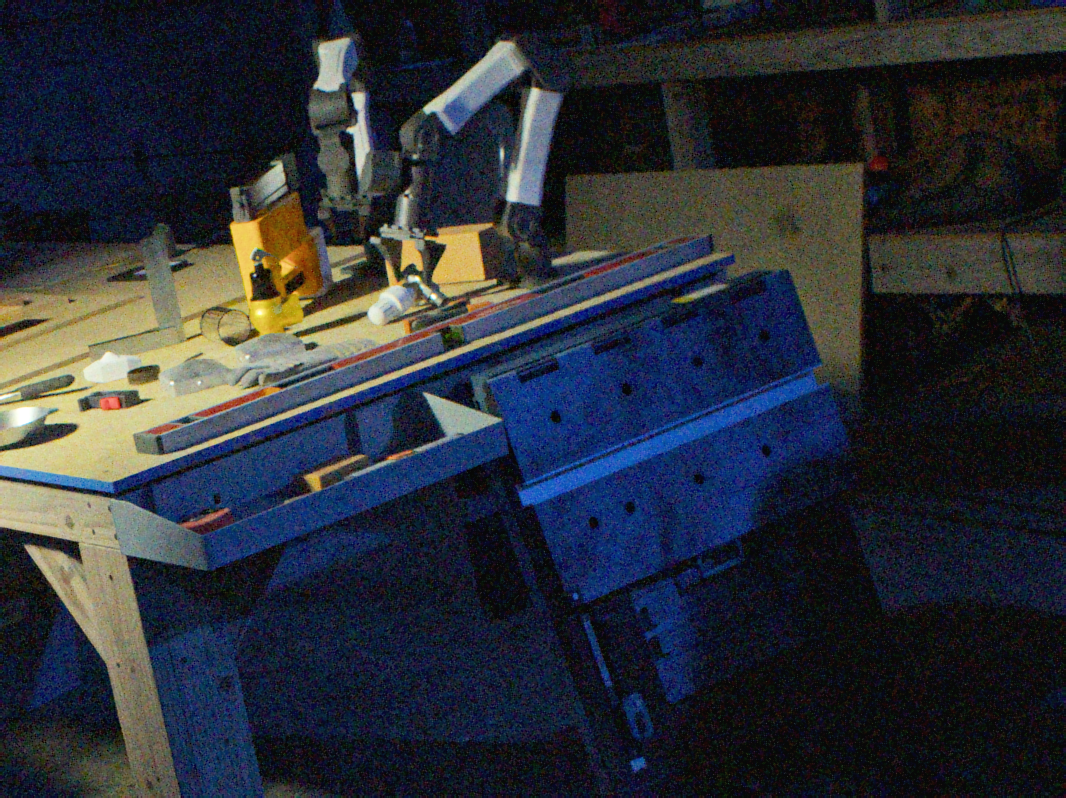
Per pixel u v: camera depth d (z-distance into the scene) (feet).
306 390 14.154
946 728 16.488
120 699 14.222
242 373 14.759
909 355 25.240
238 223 16.148
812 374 15.284
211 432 13.861
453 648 19.980
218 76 34.365
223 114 34.551
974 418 22.774
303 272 16.722
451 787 17.335
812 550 15.202
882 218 23.073
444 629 20.454
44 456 14.284
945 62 26.097
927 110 26.449
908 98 26.572
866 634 15.318
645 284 15.138
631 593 14.607
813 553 15.203
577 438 14.362
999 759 15.867
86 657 21.768
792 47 23.122
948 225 22.925
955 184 22.729
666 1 25.989
